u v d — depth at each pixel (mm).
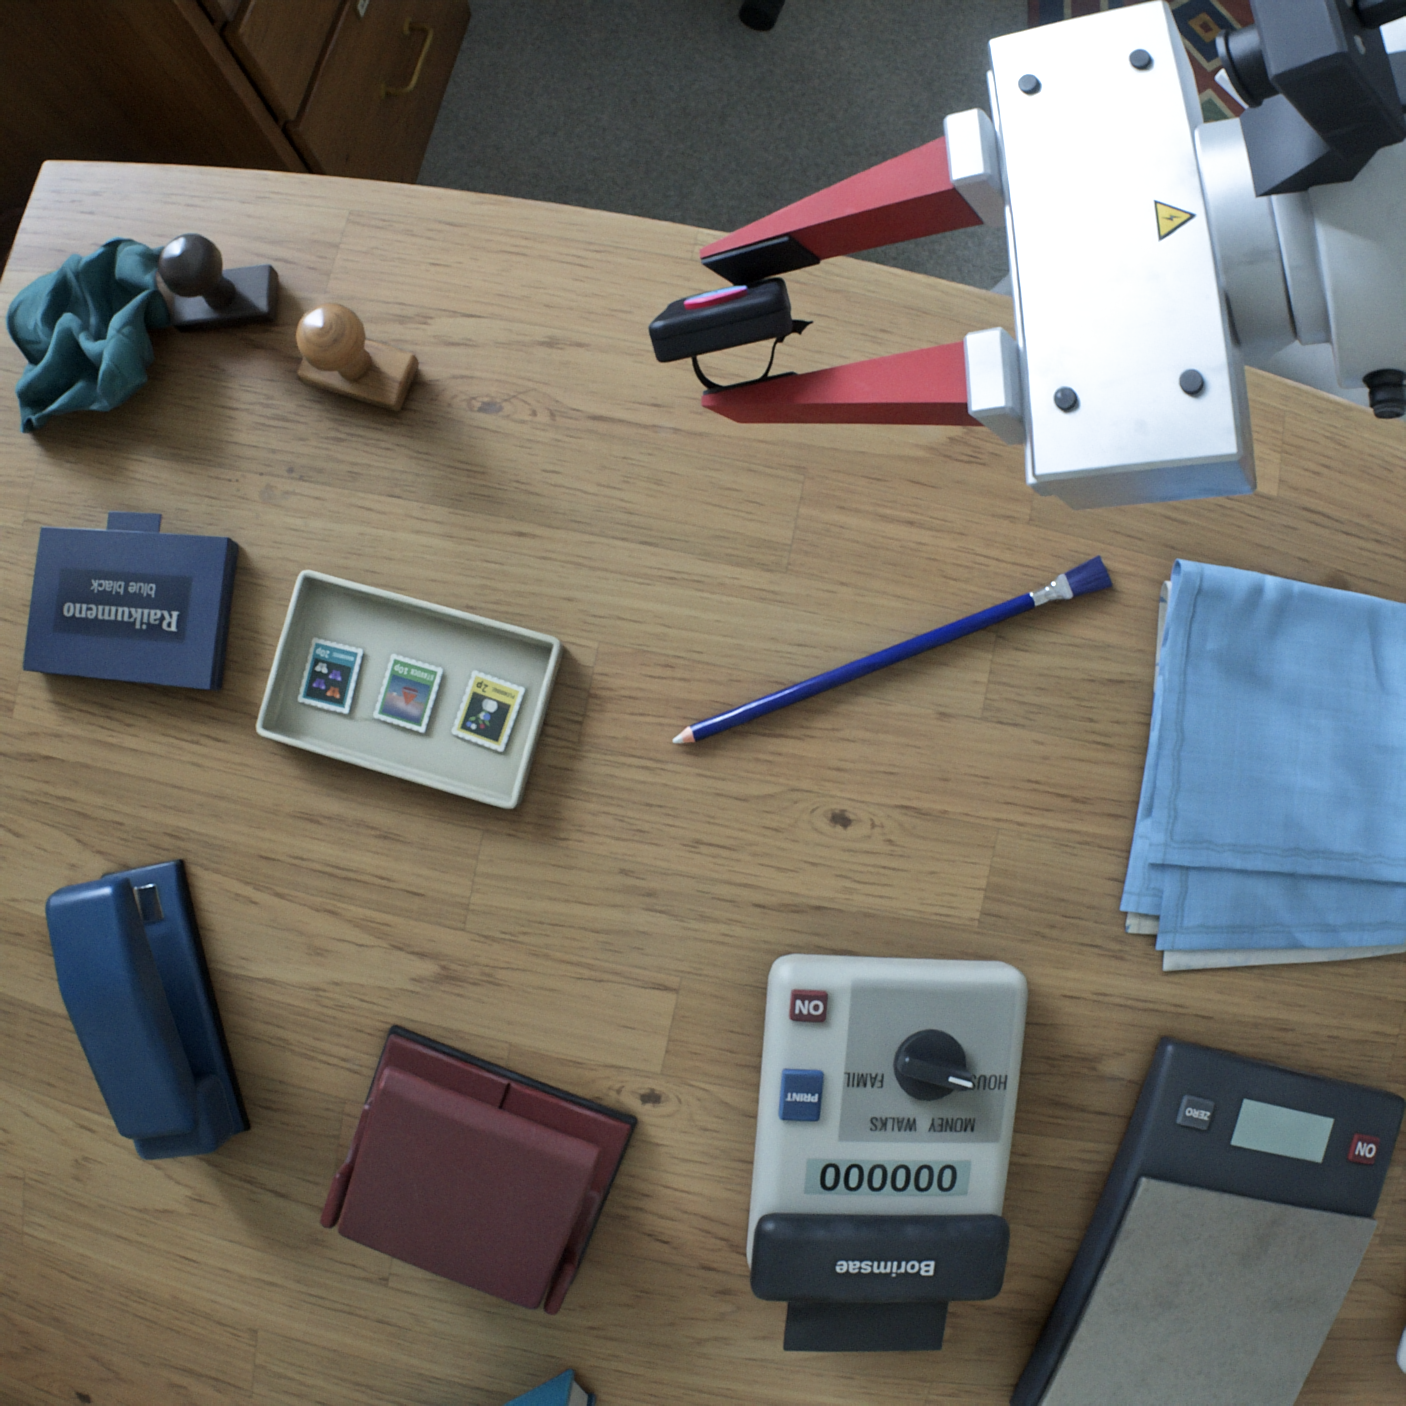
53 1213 459
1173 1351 426
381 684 464
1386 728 457
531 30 1251
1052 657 467
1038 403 258
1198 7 1251
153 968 416
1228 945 460
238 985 463
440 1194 404
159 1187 460
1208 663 458
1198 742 458
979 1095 428
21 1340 457
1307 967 463
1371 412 471
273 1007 463
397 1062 450
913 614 468
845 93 1249
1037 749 466
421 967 463
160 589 453
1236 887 458
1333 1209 436
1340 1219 428
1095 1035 462
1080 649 467
